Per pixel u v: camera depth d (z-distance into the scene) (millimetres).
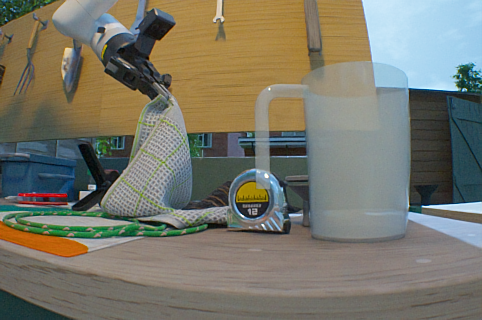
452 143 2847
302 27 741
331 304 121
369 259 176
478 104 3016
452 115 2861
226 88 758
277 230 304
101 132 811
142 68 430
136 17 777
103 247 199
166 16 438
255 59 753
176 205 433
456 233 232
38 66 896
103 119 815
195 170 743
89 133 819
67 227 249
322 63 723
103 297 140
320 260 184
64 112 846
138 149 401
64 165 687
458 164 2840
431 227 290
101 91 826
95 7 459
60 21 439
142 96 798
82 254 173
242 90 751
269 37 753
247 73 753
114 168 784
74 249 180
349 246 226
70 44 874
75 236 221
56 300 146
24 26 946
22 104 892
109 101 817
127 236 257
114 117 808
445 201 3076
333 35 724
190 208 518
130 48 457
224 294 130
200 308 131
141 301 136
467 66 19806
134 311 137
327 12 733
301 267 168
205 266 171
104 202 373
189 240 261
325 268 163
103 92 824
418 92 3254
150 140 393
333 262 176
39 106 872
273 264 178
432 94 3216
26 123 878
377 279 132
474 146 2925
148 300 136
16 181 573
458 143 2868
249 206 321
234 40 769
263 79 744
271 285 135
